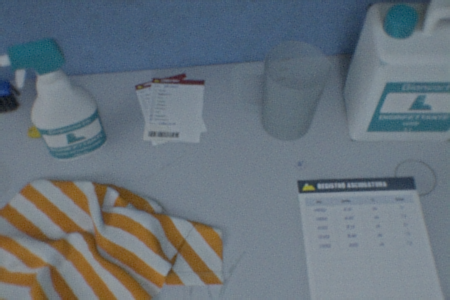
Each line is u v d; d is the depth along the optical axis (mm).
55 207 915
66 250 875
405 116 936
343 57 1113
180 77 1082
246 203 942
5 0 907
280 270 882
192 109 1041
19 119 1027
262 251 898
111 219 893
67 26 972
